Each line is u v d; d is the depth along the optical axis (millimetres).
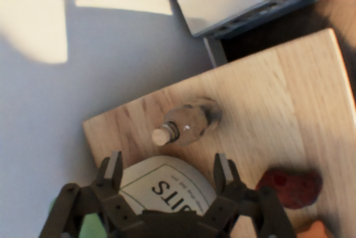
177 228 137
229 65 294
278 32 924
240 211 169
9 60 396
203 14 759
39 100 430
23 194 373
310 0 719
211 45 980
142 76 659
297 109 264
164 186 296
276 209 148
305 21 858
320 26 833
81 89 507
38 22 452
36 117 420
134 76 636
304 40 242
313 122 257
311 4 828
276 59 263
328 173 259
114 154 198
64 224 132
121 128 413
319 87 246
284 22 902
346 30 785
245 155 310
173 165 340
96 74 545
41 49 450
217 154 203
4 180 353
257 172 307
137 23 688
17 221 353
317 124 255
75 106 488
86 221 235
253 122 295
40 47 449
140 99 378
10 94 389
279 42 933
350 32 779
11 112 385
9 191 356
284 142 280
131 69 633
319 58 238
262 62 272
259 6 675
